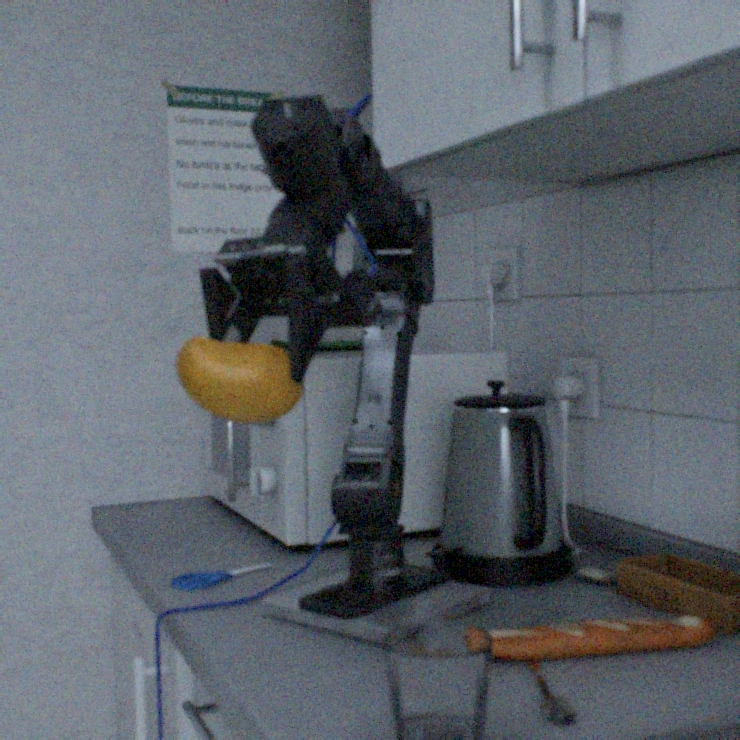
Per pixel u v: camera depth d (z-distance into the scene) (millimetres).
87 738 1722
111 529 1516
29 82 1633
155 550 1374
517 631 925
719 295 1132
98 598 1718
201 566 1281
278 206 860
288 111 825
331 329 1874
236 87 1777
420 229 1120
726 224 1117
